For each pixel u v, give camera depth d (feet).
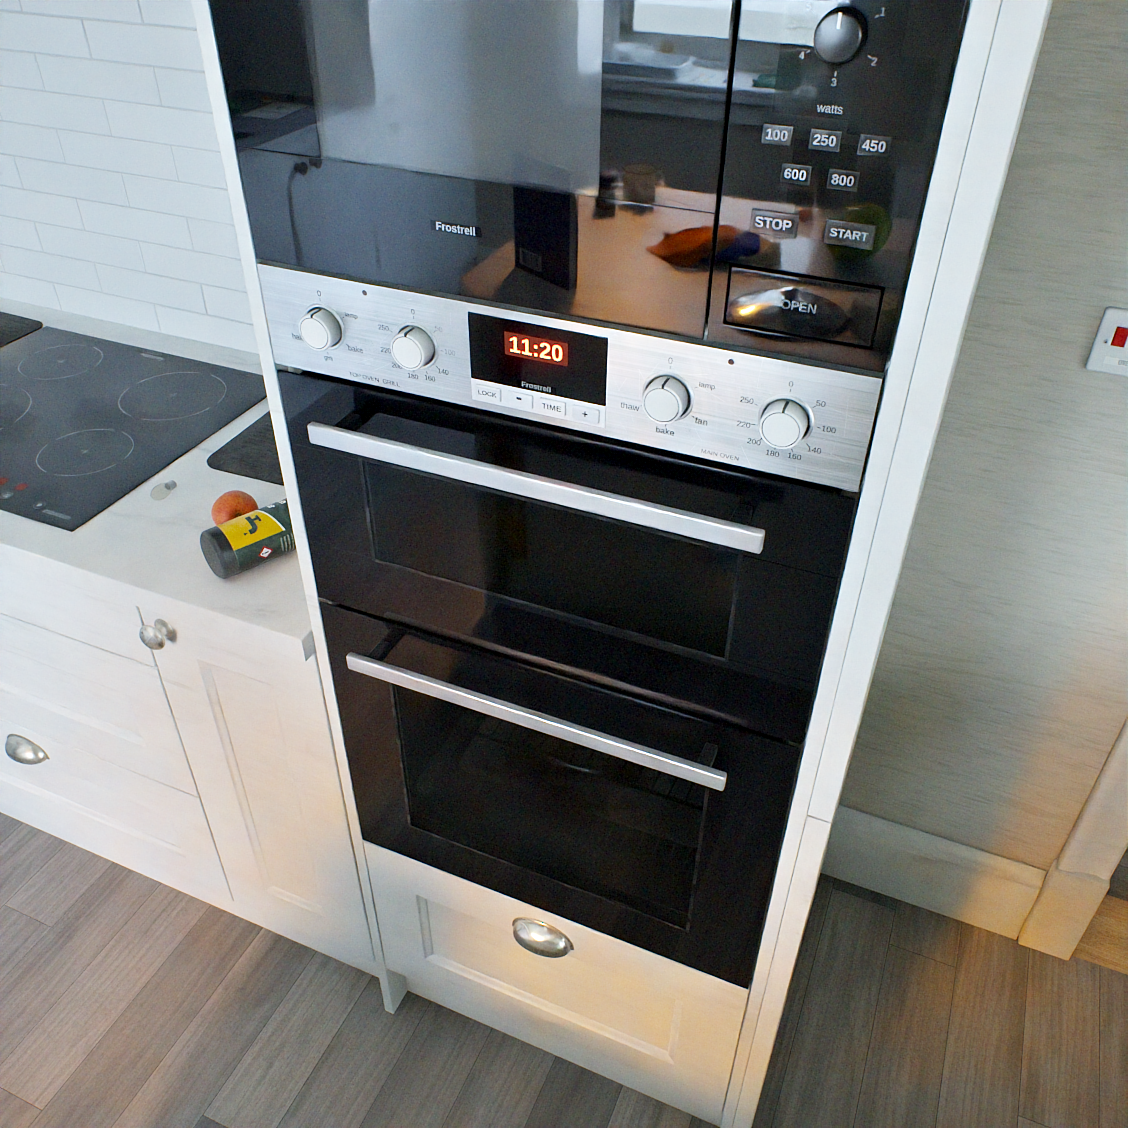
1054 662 5.192
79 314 6.674
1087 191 3.953
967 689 5.506
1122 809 5.485
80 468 5.105
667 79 2.351
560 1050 5.676
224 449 5.267
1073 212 4.013
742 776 3.571
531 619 3.557
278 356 3.341
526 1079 5.623
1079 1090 5.597
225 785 5.177
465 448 3.236
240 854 5.554
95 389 5.796
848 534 2.924
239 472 5.087
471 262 2.841
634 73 2.374
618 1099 5.540
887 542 2.812
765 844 3.725
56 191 6.132
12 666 5.459
